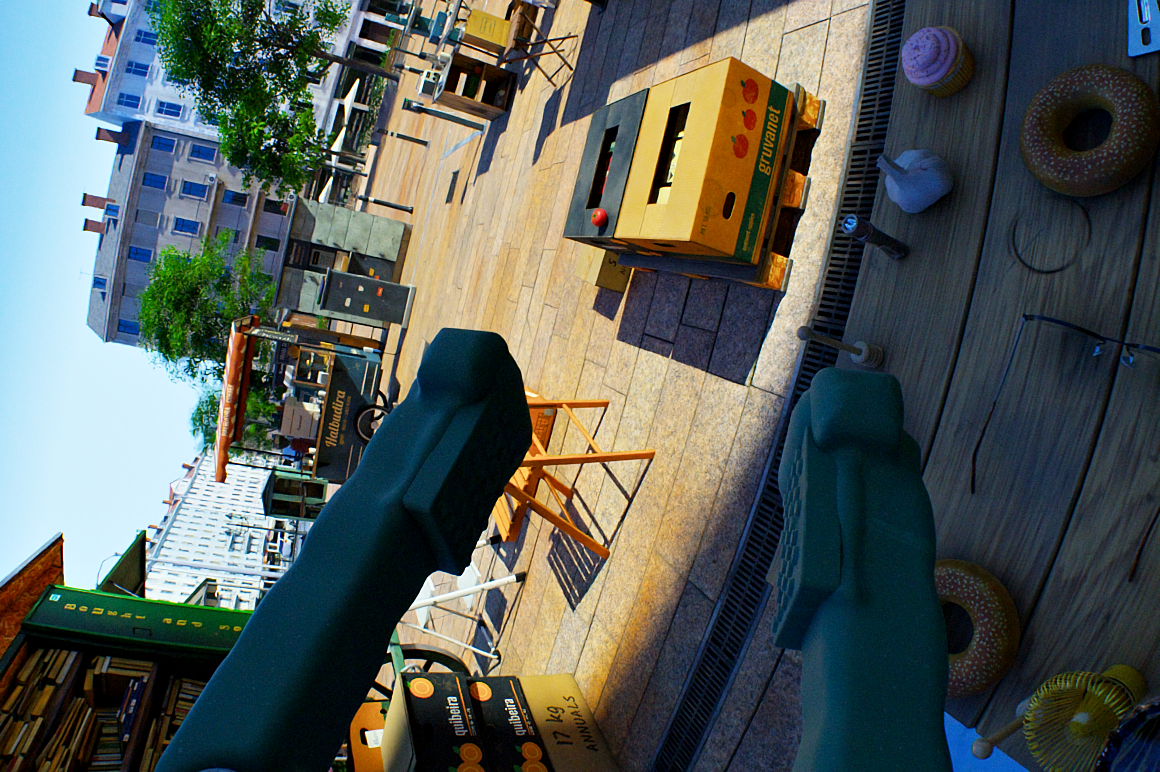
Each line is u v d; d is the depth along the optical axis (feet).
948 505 1.243
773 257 4.982
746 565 4.906
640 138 5.603
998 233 1.226
